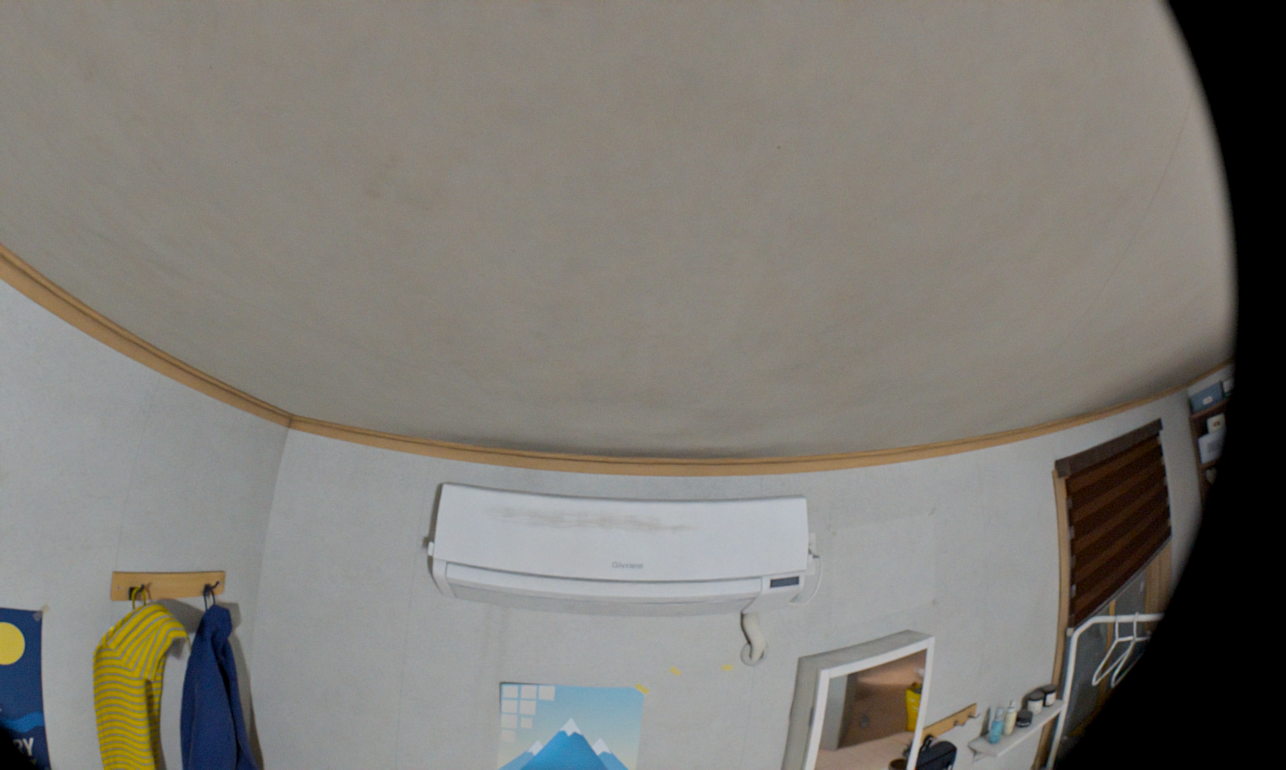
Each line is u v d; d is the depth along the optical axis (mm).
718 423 562
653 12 98
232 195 184
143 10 81
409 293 273
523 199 179
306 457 1053
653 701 682
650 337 301
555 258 220
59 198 178
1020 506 708
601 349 331
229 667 570
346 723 652
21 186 158
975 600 611
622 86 123
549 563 723
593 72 119
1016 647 454
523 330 310
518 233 202
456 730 661
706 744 595
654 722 650
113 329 503
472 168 164
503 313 287
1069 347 243
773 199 159
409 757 609
